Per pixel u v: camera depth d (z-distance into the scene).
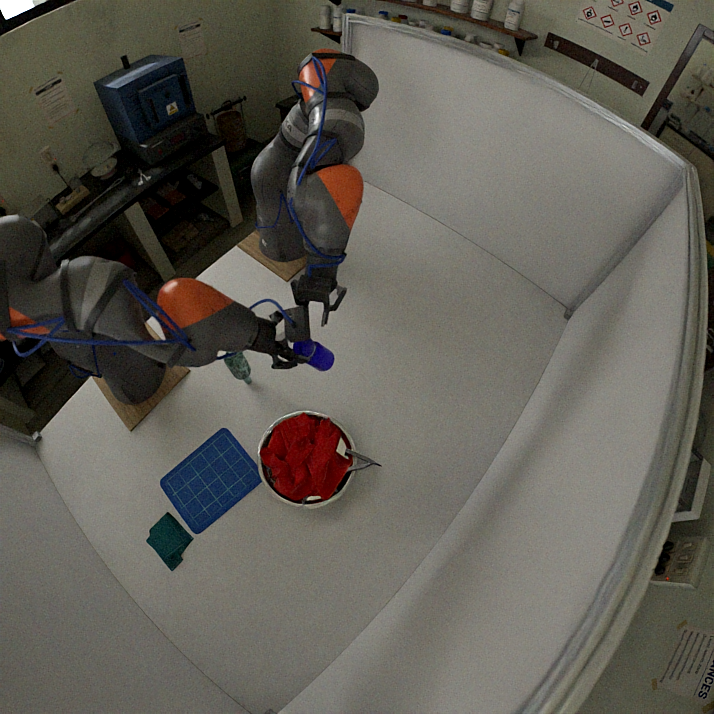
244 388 1.151
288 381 1.166
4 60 0.970
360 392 1.155
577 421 0.641
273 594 0.872
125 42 1.460
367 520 0.979
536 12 1.141
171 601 0.837
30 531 0.663
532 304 1.333
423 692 0.367
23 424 1.764
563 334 1.248
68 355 0.783
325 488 0.975
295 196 0.677
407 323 1.273
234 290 1.323
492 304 1.324
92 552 0.856
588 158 0.843
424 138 1.226
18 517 0.658
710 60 2.092
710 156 2.617
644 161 0.710
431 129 1.172
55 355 2.072
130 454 1.034
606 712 0.580
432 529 0.967
